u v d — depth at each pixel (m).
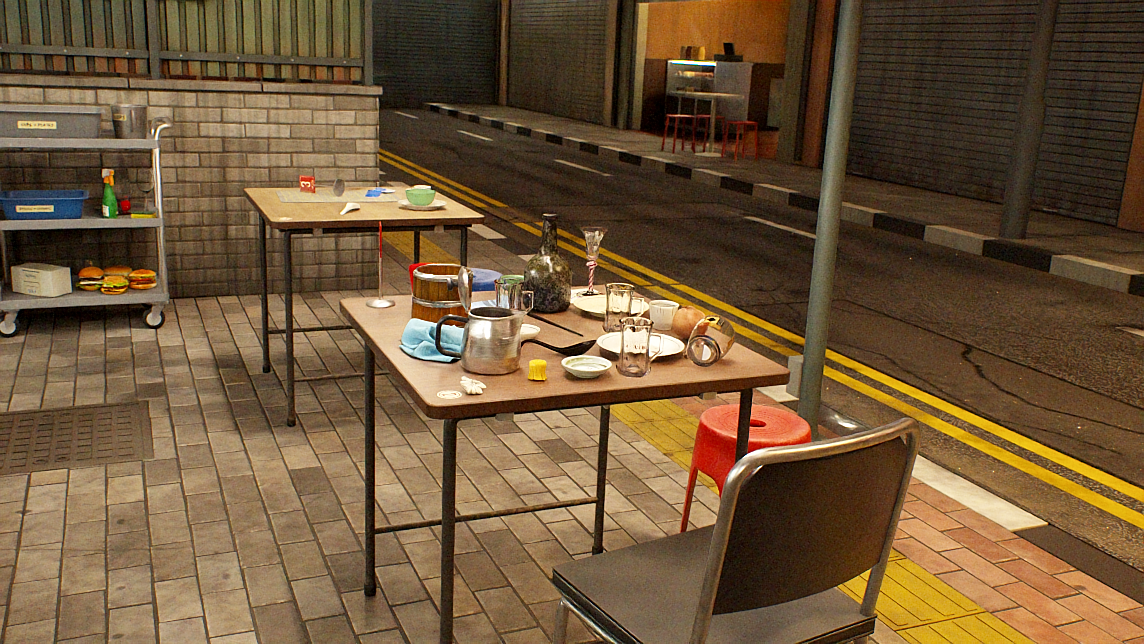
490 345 1.959
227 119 5.316
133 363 4.376
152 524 2.967
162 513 3.037
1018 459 3.741
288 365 3.683
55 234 5.139
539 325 2.341
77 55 5.086
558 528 3.047
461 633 2.488
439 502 3.181
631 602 1.734
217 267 5.477
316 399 4.037
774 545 1.491
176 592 2.616
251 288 5.571
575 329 2.321
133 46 5.182
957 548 3.046
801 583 1.550
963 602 2.736
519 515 3.120
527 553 2.894
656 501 3.259
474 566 2.805
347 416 3.864
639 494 3.309
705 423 2.636
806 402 3.757
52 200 4.645
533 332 2.196
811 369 3.724
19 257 5.103
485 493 3.257
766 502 1.452
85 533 2.896
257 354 4.563
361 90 5.521
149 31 5.131
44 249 5.137
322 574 2.733
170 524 2.971
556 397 1.883
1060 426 4.098
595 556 1.884
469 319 1.982
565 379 1.970
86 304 4.707
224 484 3.245
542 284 2.423
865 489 1.548
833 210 3.580
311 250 5.647
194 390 4.075
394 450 3.567
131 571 2.709
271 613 2.539
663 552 1.911
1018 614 2.694
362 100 5.557
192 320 5.047
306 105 5.453
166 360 4.428
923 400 4.341
